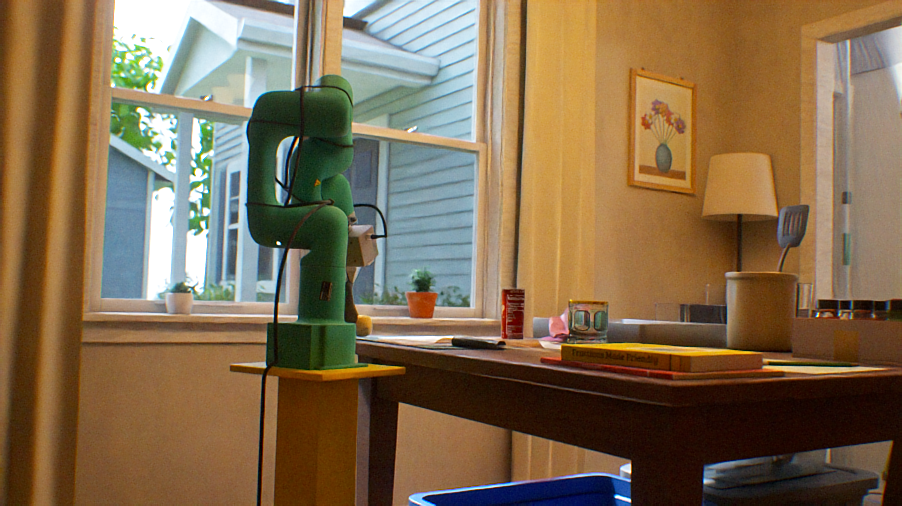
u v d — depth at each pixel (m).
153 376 2.511
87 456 2.402
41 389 2.227
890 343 1.389
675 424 1.036
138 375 2.487
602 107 3.544
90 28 2.365
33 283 2.257
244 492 2.653
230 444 2.633
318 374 1.302
